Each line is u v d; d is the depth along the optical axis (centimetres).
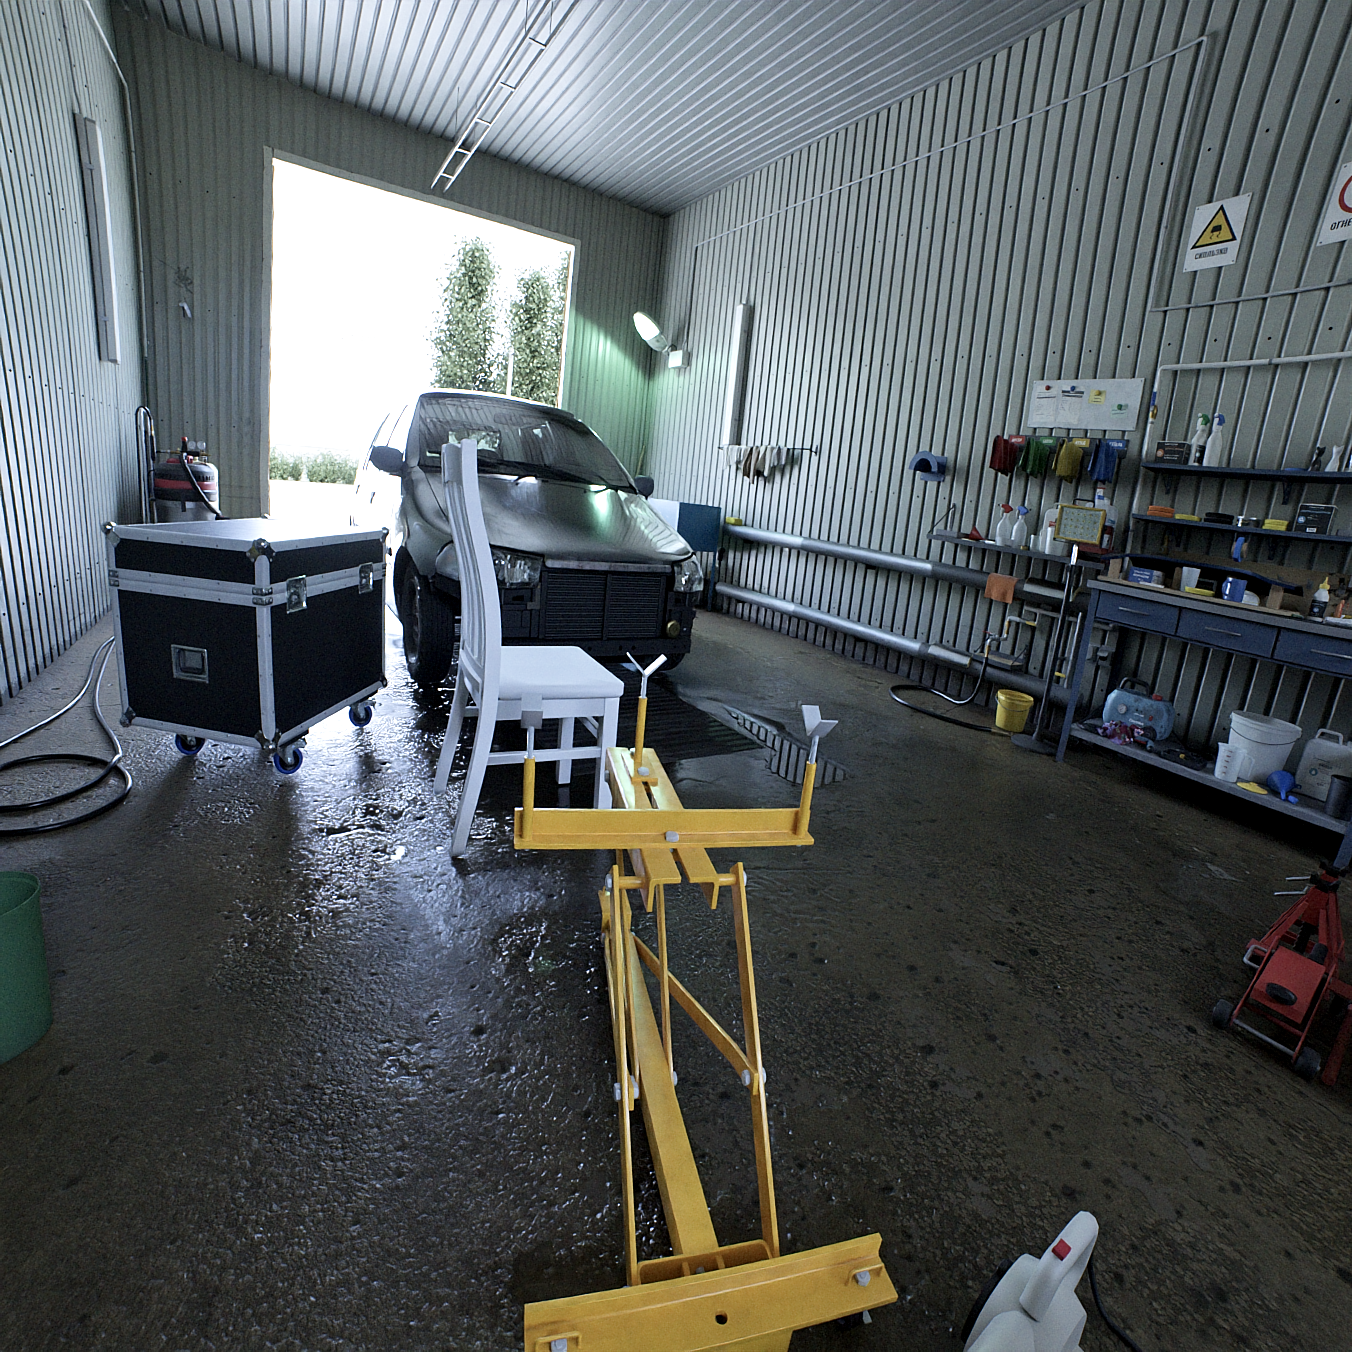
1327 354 264.9
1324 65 266.1
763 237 592.0
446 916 157.7
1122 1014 147.1
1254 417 292.0
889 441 488.7
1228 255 295.6
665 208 703.0
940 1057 131.1
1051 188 367.2
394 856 178.8
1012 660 414.1
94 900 138.1
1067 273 363.9
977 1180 103.4
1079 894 202.3
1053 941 175.6
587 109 516.8
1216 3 294.9
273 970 129.0
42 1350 68.4
